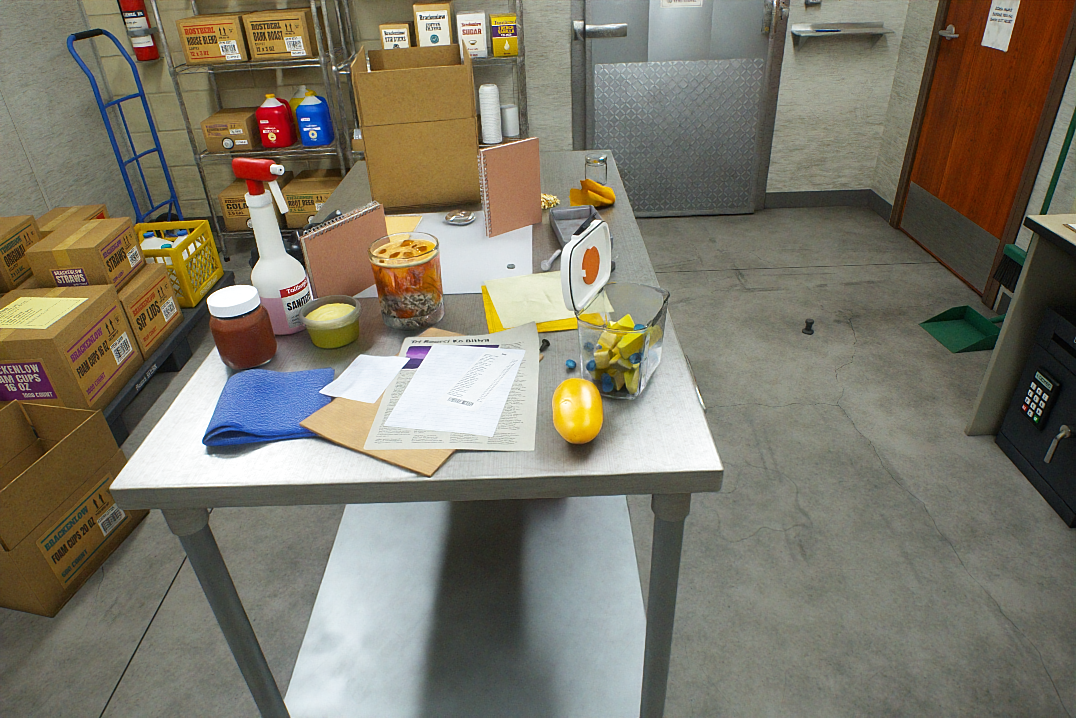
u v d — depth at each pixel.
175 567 1.873
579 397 0.848
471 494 0.825
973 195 3.016
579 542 1.563
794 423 2.305
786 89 3.689
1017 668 1.510
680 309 3.024
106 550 1.901
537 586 1.462
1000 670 1.508
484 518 1.640
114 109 3.719
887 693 1.479
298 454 0.860
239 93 3.686
